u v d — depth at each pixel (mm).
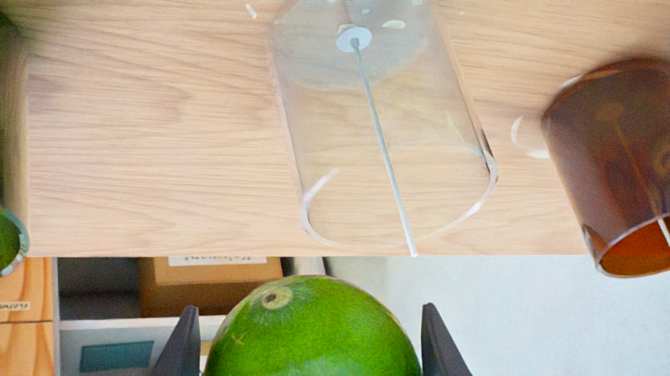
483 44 362
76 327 1556
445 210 491
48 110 341
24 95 285
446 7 336
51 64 318
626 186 364
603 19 364
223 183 416
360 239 501
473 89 390
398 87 376
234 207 438
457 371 181
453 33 351
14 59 283
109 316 2171
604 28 370
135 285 2192
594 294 1047
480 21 348
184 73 338
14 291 1511
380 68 362
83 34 308
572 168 391
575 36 370
